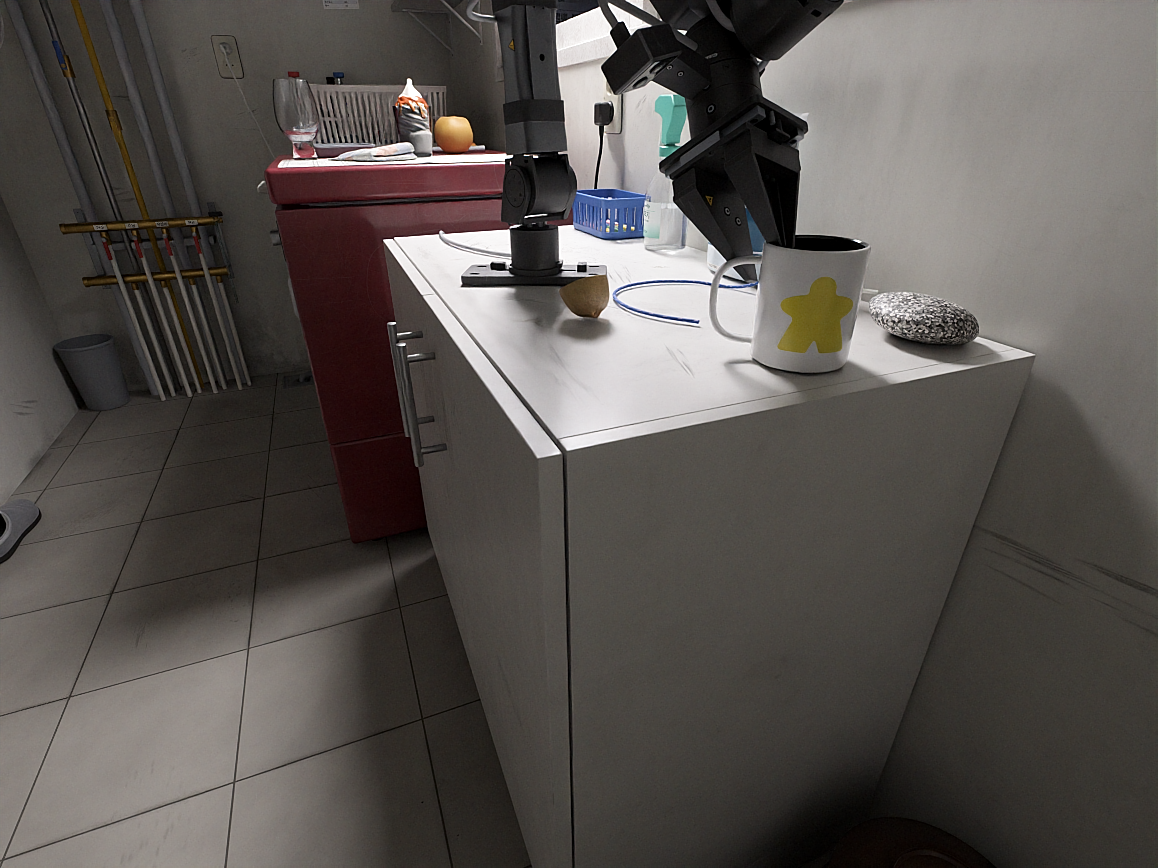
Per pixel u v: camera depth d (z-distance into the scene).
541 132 0.686
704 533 0.465
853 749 0.743
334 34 2.139
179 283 2.164
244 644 1.216
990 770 0.657
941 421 0.519
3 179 1.973
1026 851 0.635
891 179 0.636
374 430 1.344
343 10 2.119
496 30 1.736
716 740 0.607
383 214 1.162
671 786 0.612
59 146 1.940
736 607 0.522
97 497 1.705
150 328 2.212
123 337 2.291
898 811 0.801
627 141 1.145
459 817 0.908
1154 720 0.501
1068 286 0.501
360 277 1.195
